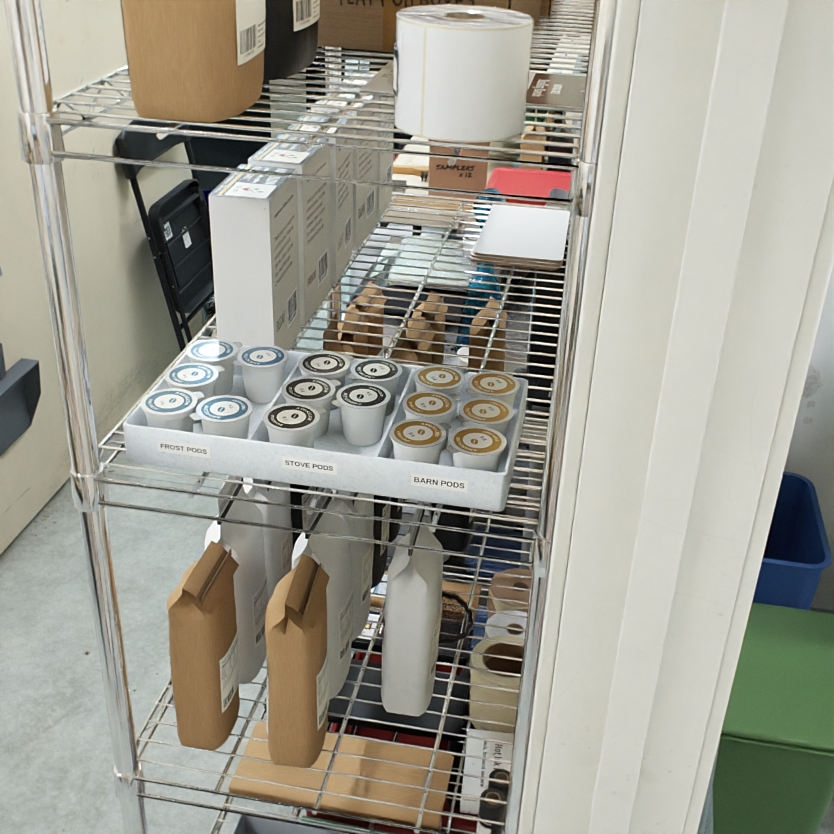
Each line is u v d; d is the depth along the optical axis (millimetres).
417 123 787
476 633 2329
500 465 995
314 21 976
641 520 745
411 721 1696
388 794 1572
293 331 1212
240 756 1178
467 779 1569
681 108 619
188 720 1163
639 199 649
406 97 787
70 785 2257
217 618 1101
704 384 687
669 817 890
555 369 831
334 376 1051
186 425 985
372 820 1112
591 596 797
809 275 652
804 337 676
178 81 789
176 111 802
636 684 815
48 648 2617
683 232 653
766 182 630
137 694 2493
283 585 1110
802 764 1780
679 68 609
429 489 935
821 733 1763
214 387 1042
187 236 3658
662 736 850
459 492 931
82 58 3019
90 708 2450
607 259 678
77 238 3119
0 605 2749
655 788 878
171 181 3740
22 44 777
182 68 784
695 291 658
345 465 940
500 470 987
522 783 1041
